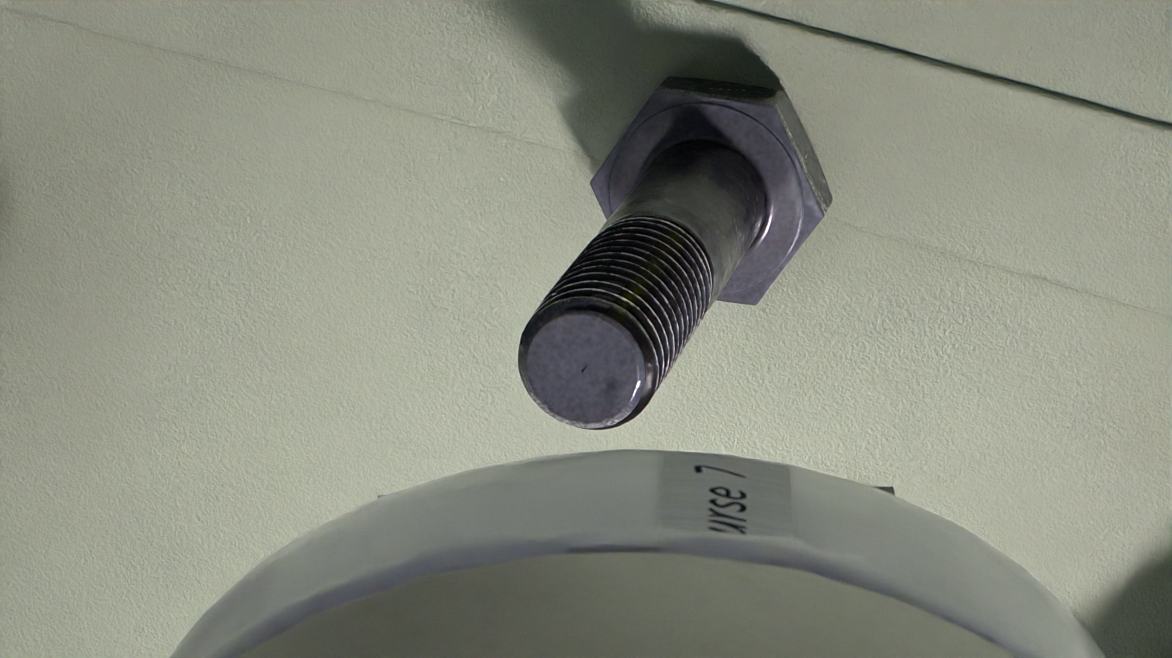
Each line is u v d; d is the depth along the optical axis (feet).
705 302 1.004
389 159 1.160
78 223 1.198
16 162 1.190
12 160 1.190
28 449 1.254
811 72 1.107
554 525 0.580
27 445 1.253
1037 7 1.083
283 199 1.176
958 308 1.145
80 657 1.299
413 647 0.433
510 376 1.195
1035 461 1.169
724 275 1.028
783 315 1.160
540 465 0.619
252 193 1.178
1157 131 1.093
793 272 1.151
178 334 1.214
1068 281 1.127
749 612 0.442
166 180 1.182
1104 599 1.192
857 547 0.586
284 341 1.206
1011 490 1.177
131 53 1.158
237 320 1.206
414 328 1.193
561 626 0.432
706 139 1.092
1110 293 1.126
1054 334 1.143
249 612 0.594
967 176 1.115
